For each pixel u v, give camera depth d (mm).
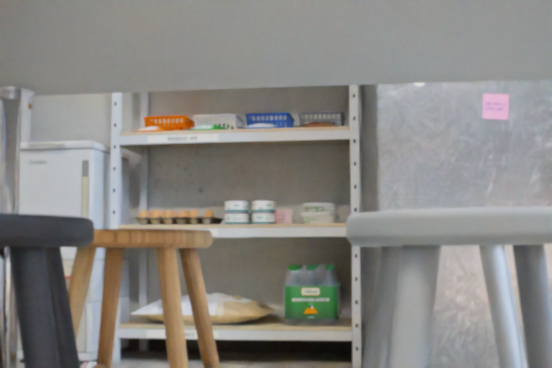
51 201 2851
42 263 766
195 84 1468
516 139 2412
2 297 1446
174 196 3280
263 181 3236
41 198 2857
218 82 1452
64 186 2848
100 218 2909
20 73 1353
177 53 1231
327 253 3178
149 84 1463
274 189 3227
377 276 865
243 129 2875
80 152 2851
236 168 3255
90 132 3351
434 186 2433
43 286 760
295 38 1147
